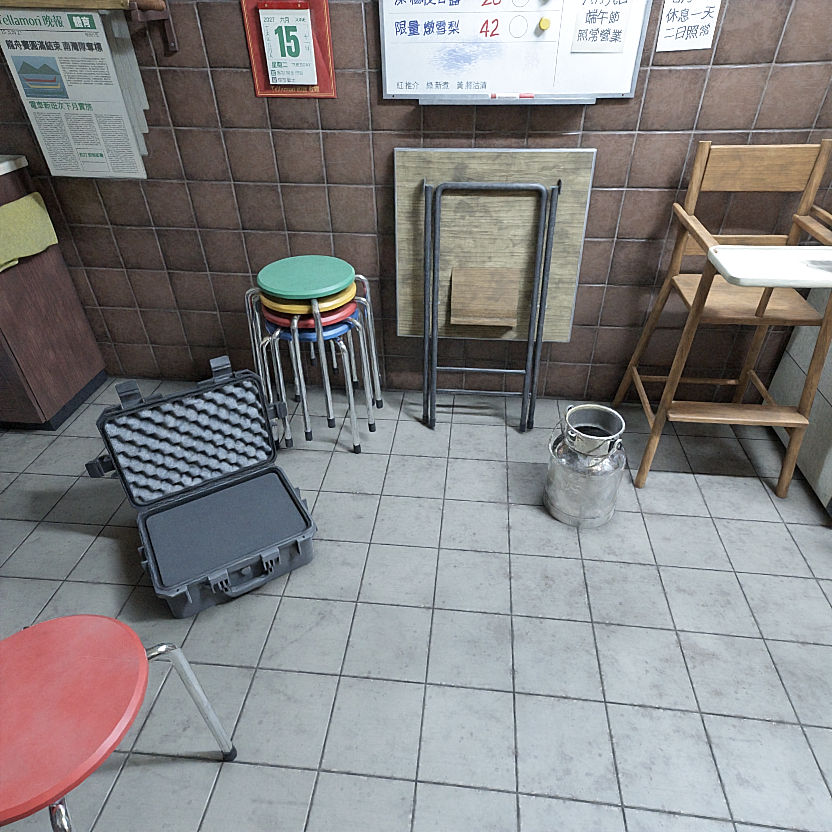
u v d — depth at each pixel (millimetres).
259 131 1794
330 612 1494
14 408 2029
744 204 1774
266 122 1777
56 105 1666
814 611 1488
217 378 1557
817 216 1657
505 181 1769
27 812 760
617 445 1567
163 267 2098
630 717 1276
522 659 1384
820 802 1151
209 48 1681
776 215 1784
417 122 1732
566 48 1580
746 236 1733
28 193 1939
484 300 1930
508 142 1738
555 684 1335
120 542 1697
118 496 1852
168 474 1610
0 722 842
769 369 2085
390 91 1681
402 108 1714
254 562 1488
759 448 2004
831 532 1698
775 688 1328
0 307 1859
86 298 2208
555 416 2167
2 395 1999
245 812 1141
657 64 1592
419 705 1299
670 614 1481
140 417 1481
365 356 1860
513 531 1709
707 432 2079
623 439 2052
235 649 1416
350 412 1912
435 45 1606
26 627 996
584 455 1607
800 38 1533
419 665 1375
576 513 1690
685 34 1547
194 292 2144
